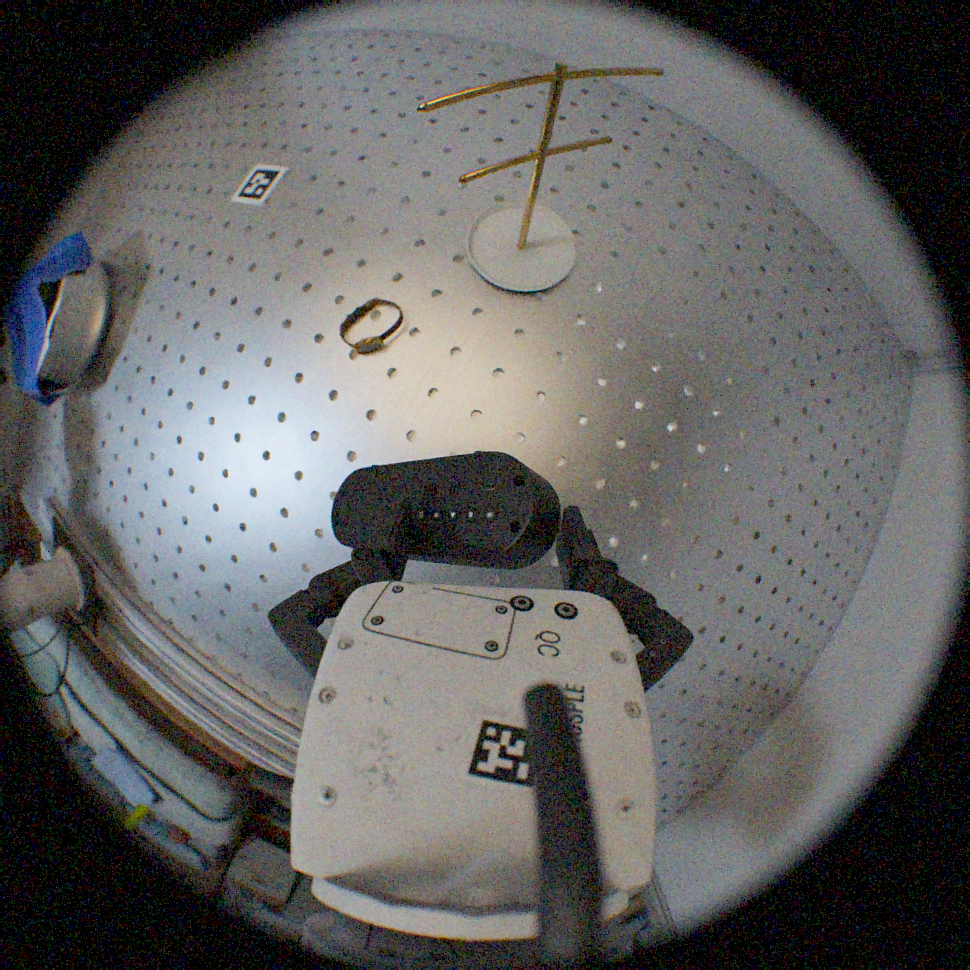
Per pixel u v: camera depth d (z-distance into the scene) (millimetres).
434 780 56
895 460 351
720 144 294
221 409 349
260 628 382
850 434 347
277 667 389
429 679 80
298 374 349
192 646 387
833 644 377
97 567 358
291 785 62
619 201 317
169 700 363
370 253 328
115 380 341
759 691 398
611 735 67
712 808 388
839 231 272
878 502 360
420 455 355
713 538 365
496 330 340
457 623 99
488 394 347
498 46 274
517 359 343
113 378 341
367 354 343
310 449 354
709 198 311
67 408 344
